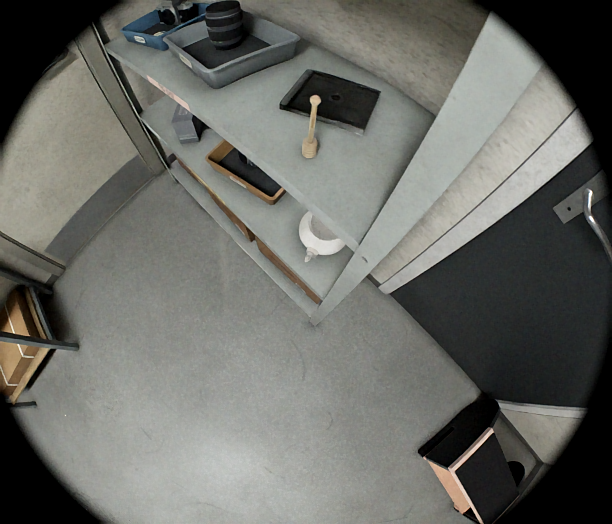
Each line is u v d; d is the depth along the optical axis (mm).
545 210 380
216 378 1133
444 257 757
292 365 1163
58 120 680
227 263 1276
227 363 1154
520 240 482
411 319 1231
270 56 424
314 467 1032
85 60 596
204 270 1264
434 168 171
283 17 473
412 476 1013
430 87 397
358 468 1032
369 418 1103
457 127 132
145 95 951
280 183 401
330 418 1102
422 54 351
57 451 922
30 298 963
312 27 455
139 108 878
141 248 1283
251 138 397
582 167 255
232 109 416
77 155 882
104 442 991
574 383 512
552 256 421
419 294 1034
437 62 343
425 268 859
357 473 1024
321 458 1046
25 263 939
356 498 983
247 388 1128
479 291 720
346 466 1035
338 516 951
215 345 1173
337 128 408
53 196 899
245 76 440
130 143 1094
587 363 435
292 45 424
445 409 1112
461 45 282
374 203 372
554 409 648
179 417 1072
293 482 1007
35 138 635
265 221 773
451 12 242
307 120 411
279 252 749
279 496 982
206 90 431
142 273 1248
